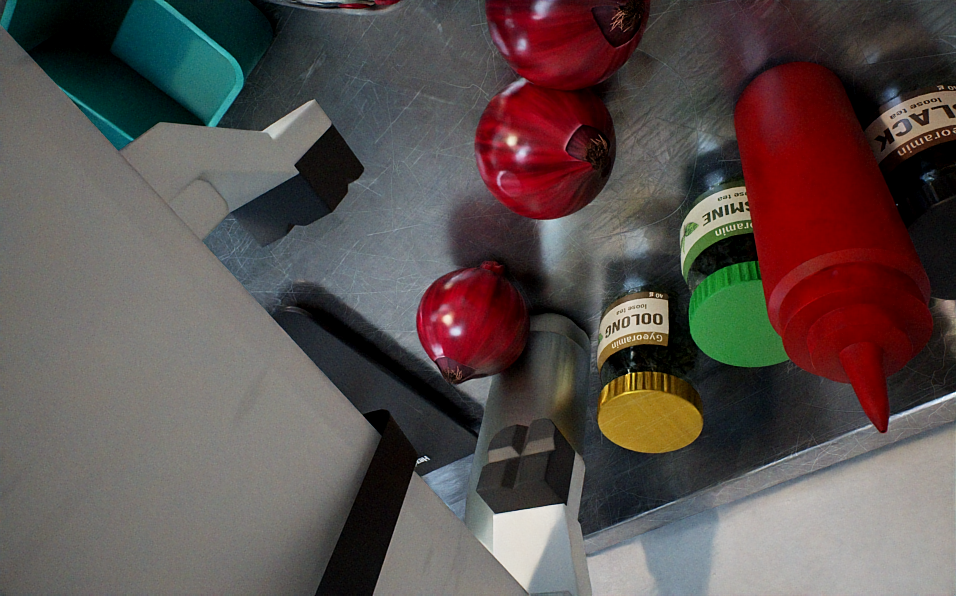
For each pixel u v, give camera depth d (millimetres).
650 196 413
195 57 401
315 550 74
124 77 407
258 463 72
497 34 298
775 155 293
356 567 72
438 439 607
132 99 403
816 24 329
